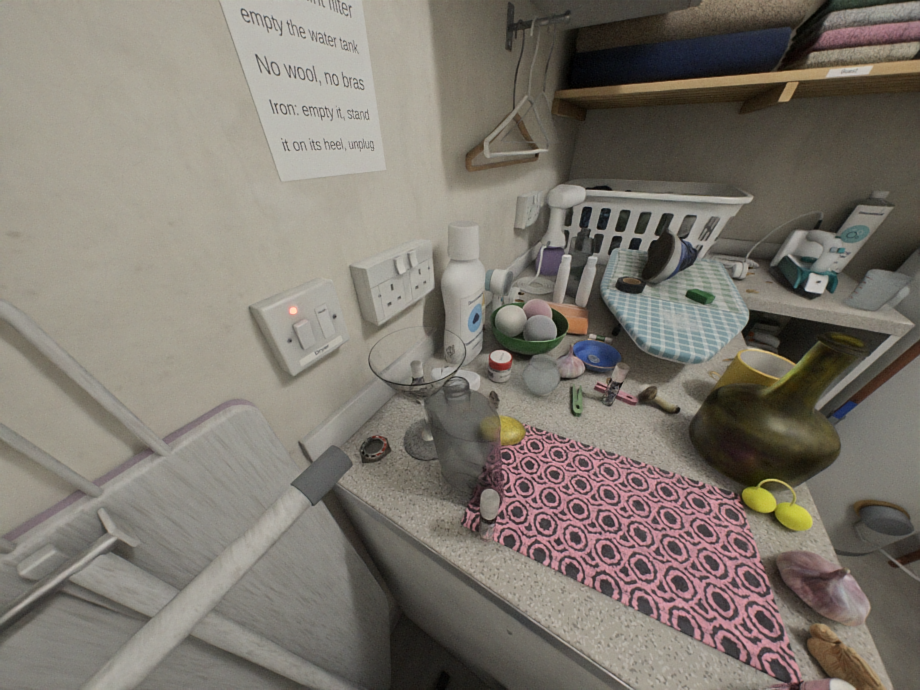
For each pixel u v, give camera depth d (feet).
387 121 1.168
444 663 2.806
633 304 2.034
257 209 0.857
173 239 0.717
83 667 0.712
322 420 1.333
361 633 1.887
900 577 3.315
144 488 0.733
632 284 2.160
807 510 1.171
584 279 2.485
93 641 0.717
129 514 0.719
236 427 0.893
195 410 0.868
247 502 0.983
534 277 3.160
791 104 2.920
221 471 0.885
